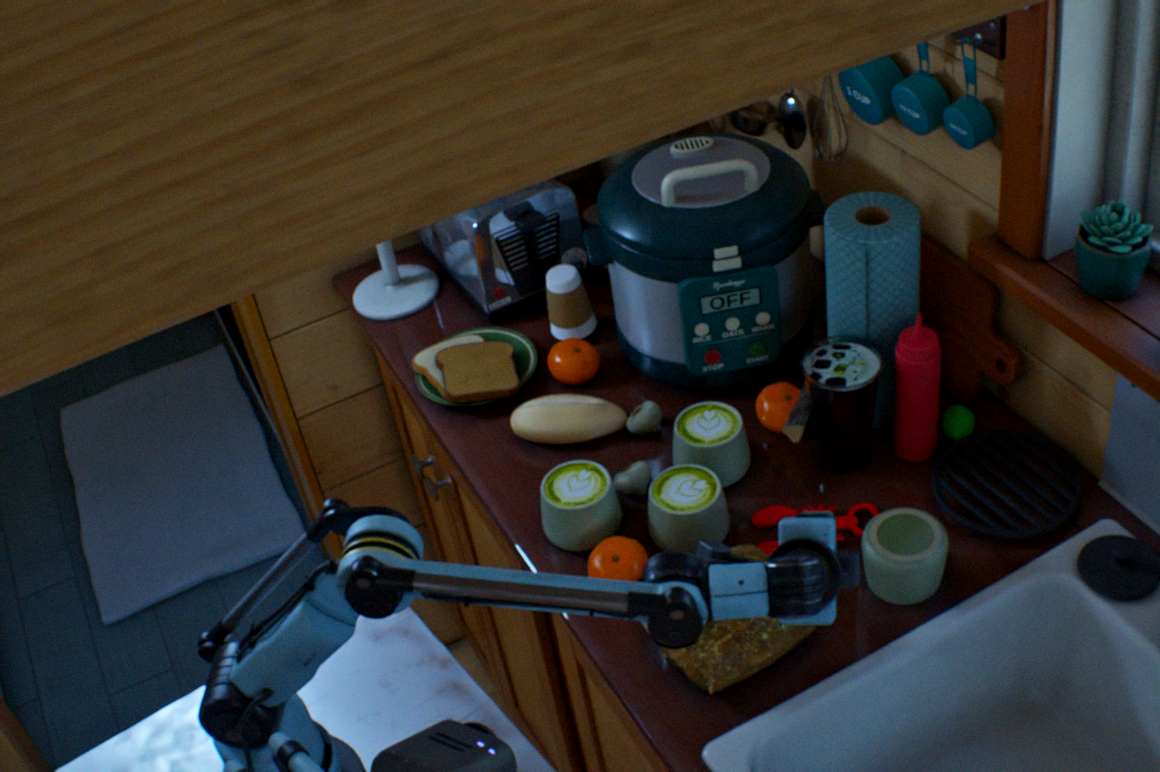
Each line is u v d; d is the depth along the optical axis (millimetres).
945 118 1442
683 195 1611
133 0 207
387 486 2355
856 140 1719
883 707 1361
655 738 1315
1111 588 1350
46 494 3181
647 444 1667
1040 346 1521
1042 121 1337
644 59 261
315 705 1471
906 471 1565
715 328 1637
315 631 1122
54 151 214
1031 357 1547
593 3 249
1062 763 1421
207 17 215
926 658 1355
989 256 1470
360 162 243
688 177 1581
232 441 3228
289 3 221
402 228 255
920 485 1543
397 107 241
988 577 1416
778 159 1662
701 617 1065
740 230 1571
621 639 1423
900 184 1665
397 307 1962
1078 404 1493
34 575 2951
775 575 1077
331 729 1441
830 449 1555
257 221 239
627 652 1408
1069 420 1521
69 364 237
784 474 1591
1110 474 1477
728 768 1261
